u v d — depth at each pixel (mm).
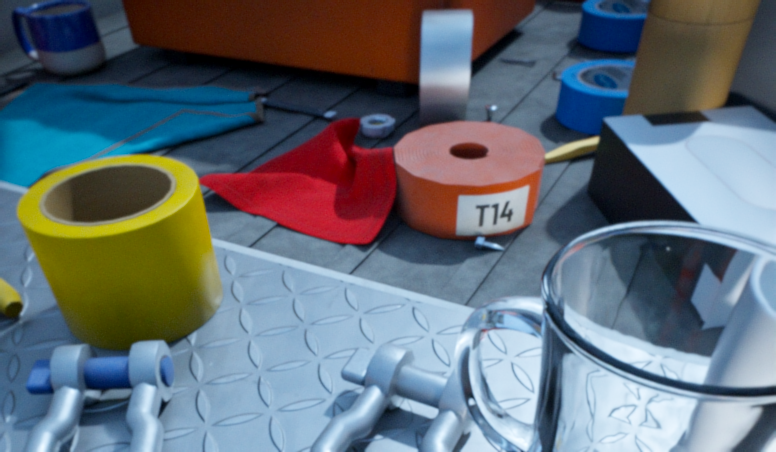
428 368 368
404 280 506
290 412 347
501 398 348
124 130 739
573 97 669
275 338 393
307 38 774
